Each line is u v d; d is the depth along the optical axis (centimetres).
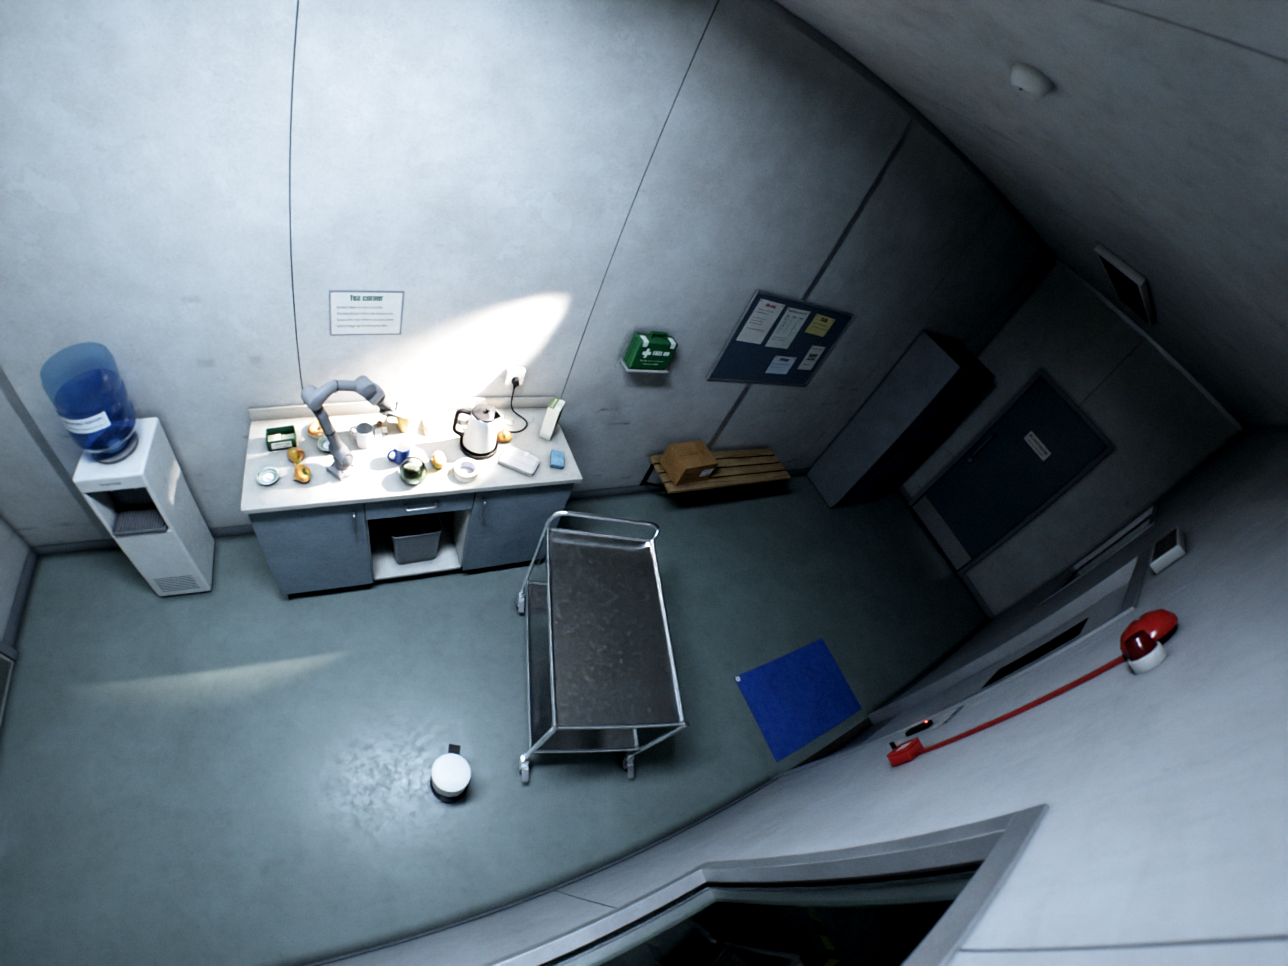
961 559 457.4
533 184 161.4
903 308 313.3
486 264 180.7
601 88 140.1
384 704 210.0
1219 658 48.5
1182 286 117.7
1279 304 65.8
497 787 205.0
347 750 188.9
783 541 392.5
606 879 163.8
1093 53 48.8
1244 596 57.0
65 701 137.9
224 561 217.0
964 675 244.5
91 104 74.4
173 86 83.4
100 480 128.1
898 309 312.0
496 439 229.3
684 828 216.8
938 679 262.8
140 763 141.5
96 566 179.3
